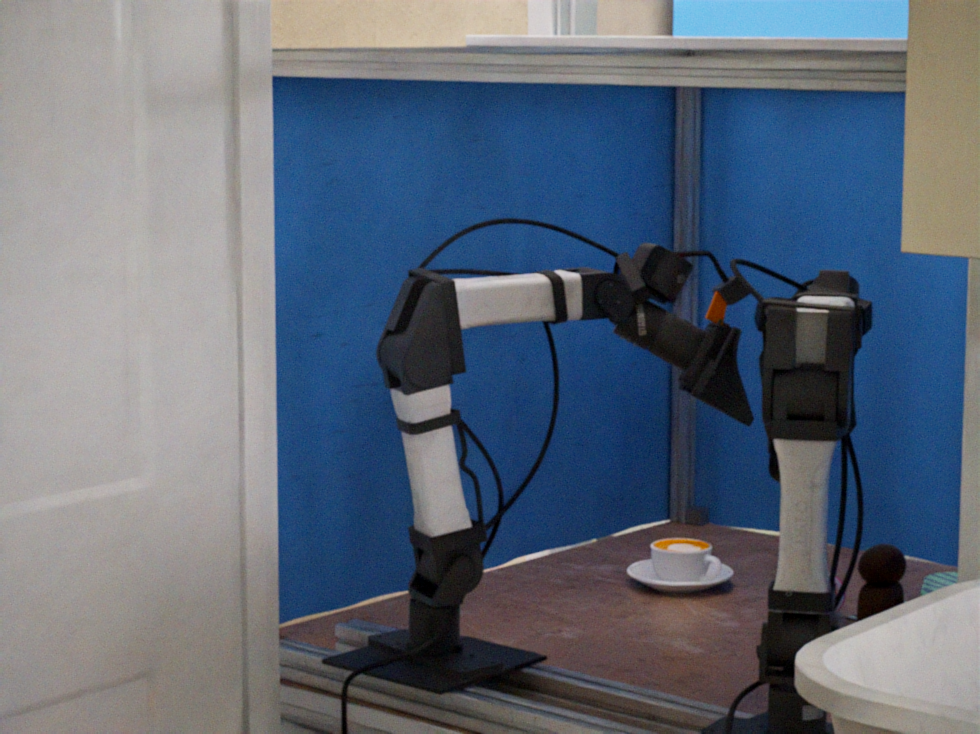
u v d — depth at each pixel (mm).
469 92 3293
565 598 3250
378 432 3219
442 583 2728
